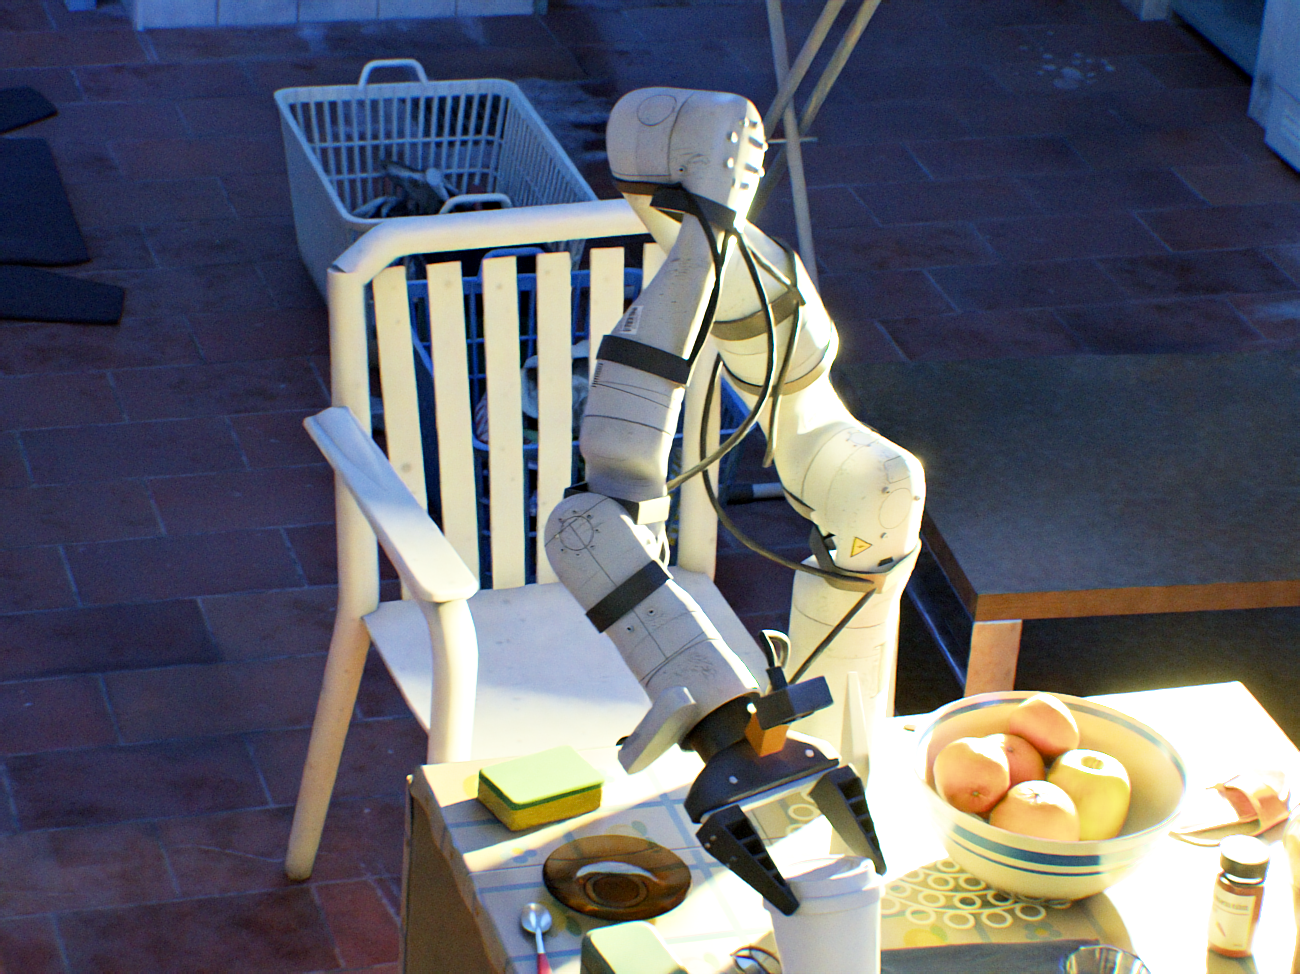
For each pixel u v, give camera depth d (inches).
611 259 162.78
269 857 174.14
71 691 186.00
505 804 123.63
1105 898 122.96
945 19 281.87
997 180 254.39
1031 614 166.95
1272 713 180.32
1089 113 266.80
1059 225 248.24
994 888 121.79
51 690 185.94
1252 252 246.66
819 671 125.00
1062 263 242.65
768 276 115.40
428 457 203.65
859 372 185.22
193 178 244.32
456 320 160.71
